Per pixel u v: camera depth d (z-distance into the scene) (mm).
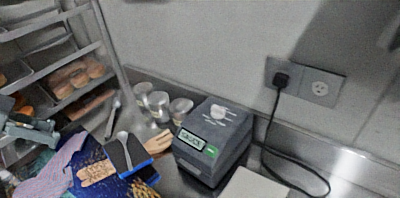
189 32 543
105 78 917
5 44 914
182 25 544
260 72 474
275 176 487
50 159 601
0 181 548
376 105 332
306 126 470
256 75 486
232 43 477
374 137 364
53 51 1127
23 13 931
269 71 442
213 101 539
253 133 577
